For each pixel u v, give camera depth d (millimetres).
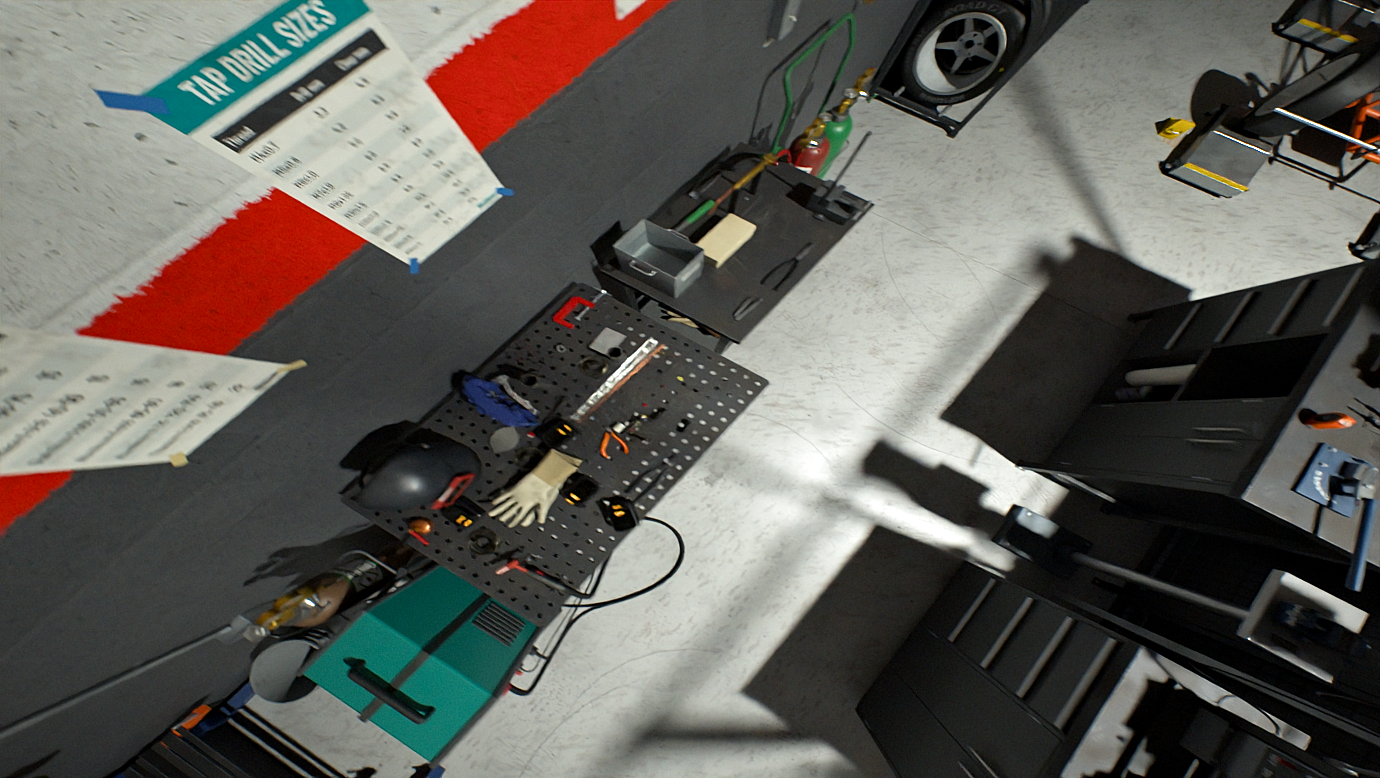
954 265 2339
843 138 1671
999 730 1323
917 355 2220
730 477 2069
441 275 873
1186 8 2774
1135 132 2550
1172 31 2729
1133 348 2076
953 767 1345
